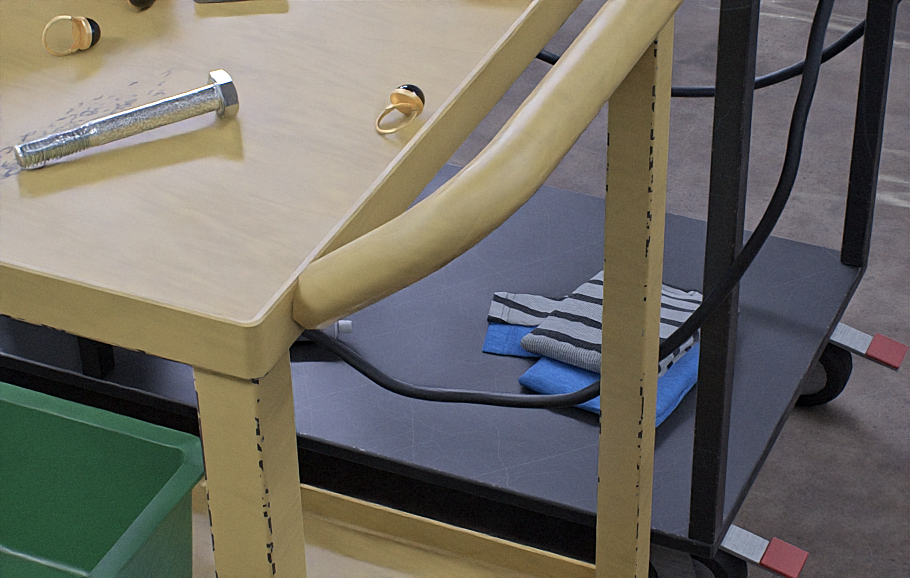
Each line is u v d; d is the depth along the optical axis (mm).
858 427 1935
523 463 1712
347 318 1865
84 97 1020
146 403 1795
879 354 1894
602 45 892
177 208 946
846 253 1912
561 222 1976
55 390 1990
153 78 1033
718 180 1450
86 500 1523
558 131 848
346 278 844
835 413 1951
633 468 1424
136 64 1044
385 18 1076
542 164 837
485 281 1905
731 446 1725
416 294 1891
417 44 1056
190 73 1037
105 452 1491
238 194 954
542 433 1741
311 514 1613
